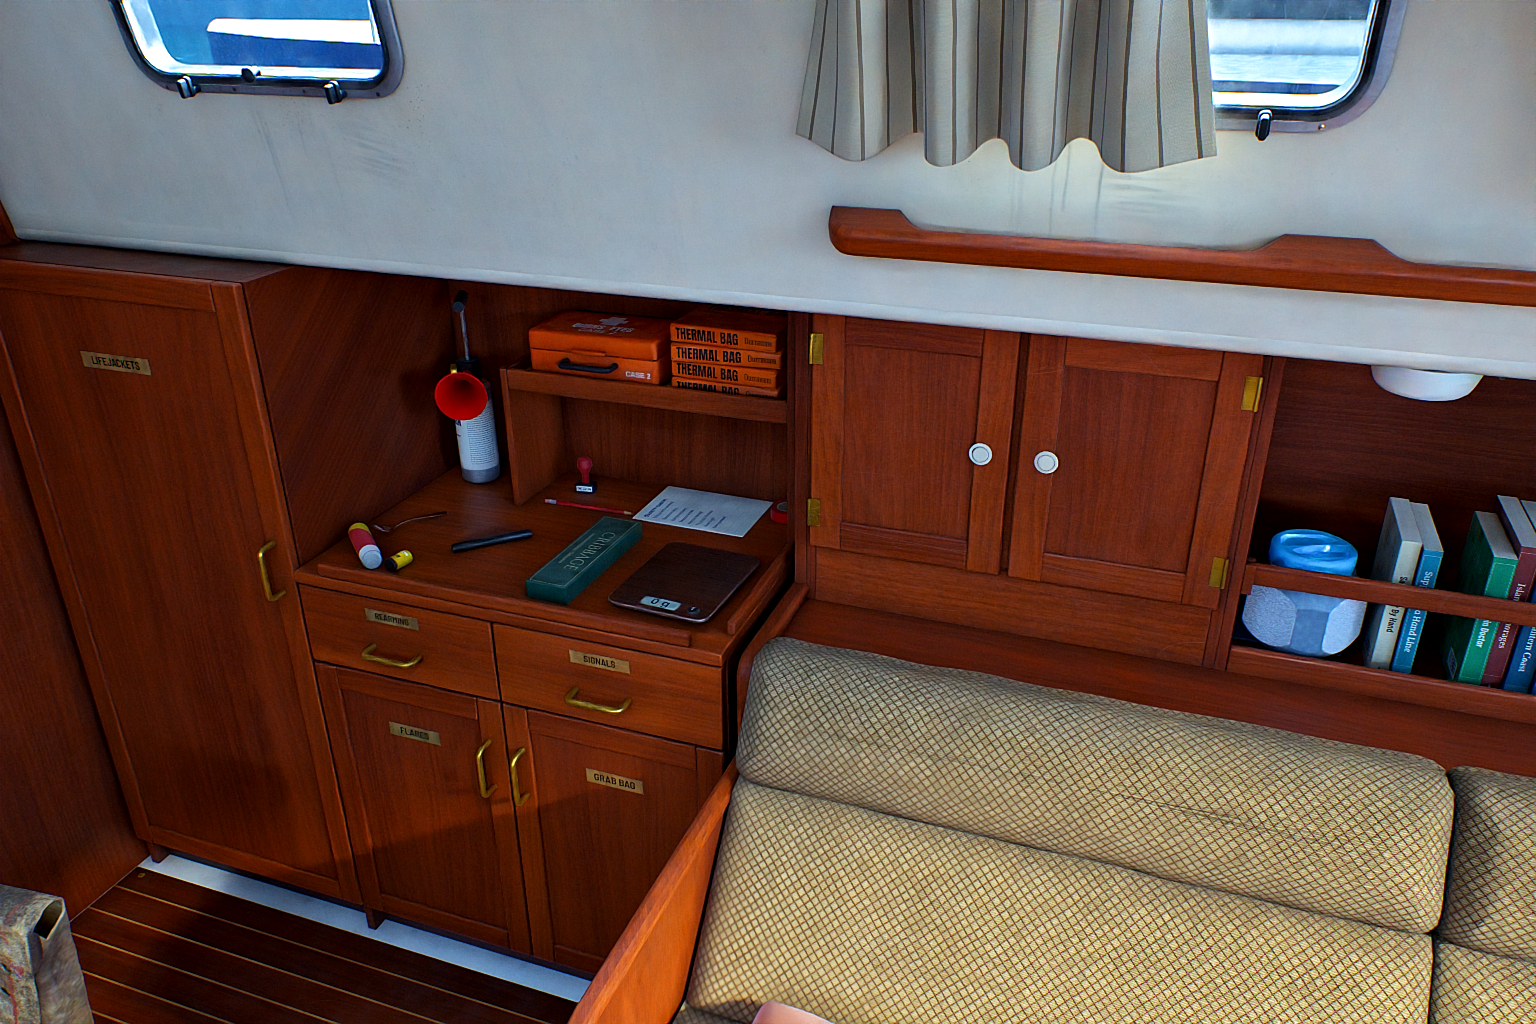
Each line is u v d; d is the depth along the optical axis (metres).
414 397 2.117
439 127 1.546
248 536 1.895
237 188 1.729
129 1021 2.056
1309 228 1.247
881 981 1.492
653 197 1.498
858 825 1.568
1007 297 1.412
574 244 1.582
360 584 1.841
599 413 2.166
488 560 1.910
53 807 2.198
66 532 2.053
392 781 2.023
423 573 1.871
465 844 2.025
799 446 1.762
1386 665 1.636
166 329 1.769
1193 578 1.613
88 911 2.296
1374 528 1.850
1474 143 1.148
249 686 2.052
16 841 2.134
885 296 1.467
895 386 1.655
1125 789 1.428
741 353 1.852
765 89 1.363
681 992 1.572
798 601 1.819
